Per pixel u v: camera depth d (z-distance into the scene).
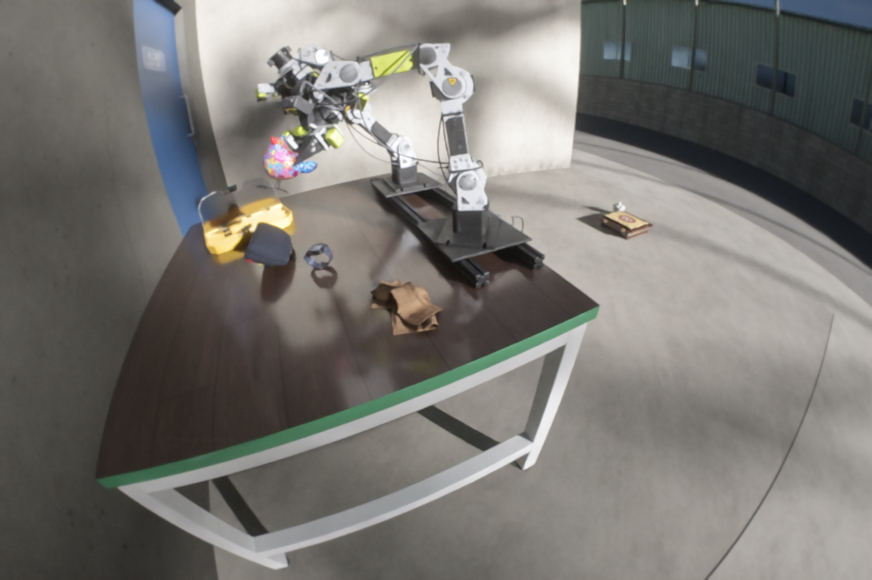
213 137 2.147
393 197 0.981
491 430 1.144
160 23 0.981
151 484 0.326
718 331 1.470
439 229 0.761
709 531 0.696
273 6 1.769
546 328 0.528
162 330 0.542
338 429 0.442
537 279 0.645
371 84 0.779
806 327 1.394
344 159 2.871
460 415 1.203
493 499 0.929
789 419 0.937
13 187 0.236
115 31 0.519
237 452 0.363
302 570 0.718
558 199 3.062
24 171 0.265
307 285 0.655
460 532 0.845
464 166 0.624
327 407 0.413
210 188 2.056
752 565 0.524
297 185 2.800
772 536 0.571
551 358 0.670
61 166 0.414
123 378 0.426
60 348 0.394
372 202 1.041
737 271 1.969
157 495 0.355
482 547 0.802
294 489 0.944
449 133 0.587
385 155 3.029
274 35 1.937
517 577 0.717
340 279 0.668
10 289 0.242
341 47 2.255
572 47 3.089
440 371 0.463
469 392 1.290
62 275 0.438
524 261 0.691
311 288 0.645
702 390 1.181
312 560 0.749
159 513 0.364
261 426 0.383
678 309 1.645
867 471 0.509
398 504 0.730
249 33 1.823
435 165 3.322
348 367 0.472
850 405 0.833
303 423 0.391
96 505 0.332
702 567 0.602
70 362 0.422
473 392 1.290
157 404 0.392
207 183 2.024
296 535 0.641
